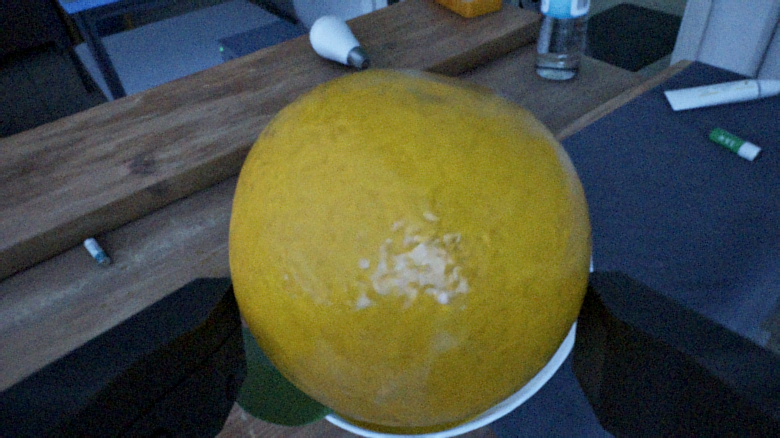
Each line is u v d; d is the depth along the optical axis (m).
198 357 0.099
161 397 0.094
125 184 0.566
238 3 2.868
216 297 0.109
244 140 0.616
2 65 3.058
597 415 0.108
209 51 2.392
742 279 0.401
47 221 0.527
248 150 0.615
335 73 0.732
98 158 0.610
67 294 0.497
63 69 2.946
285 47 0.814
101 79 2.249
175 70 2.262
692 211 0.466
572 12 0.675
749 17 1.733
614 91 0.706
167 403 0.095
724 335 0.091
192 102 0.698
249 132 0.629
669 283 0.407
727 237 0.439
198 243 0.537
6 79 2.901
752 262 0.412
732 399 0.078
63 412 0.076
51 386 0.081
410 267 0.082
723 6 1.780
